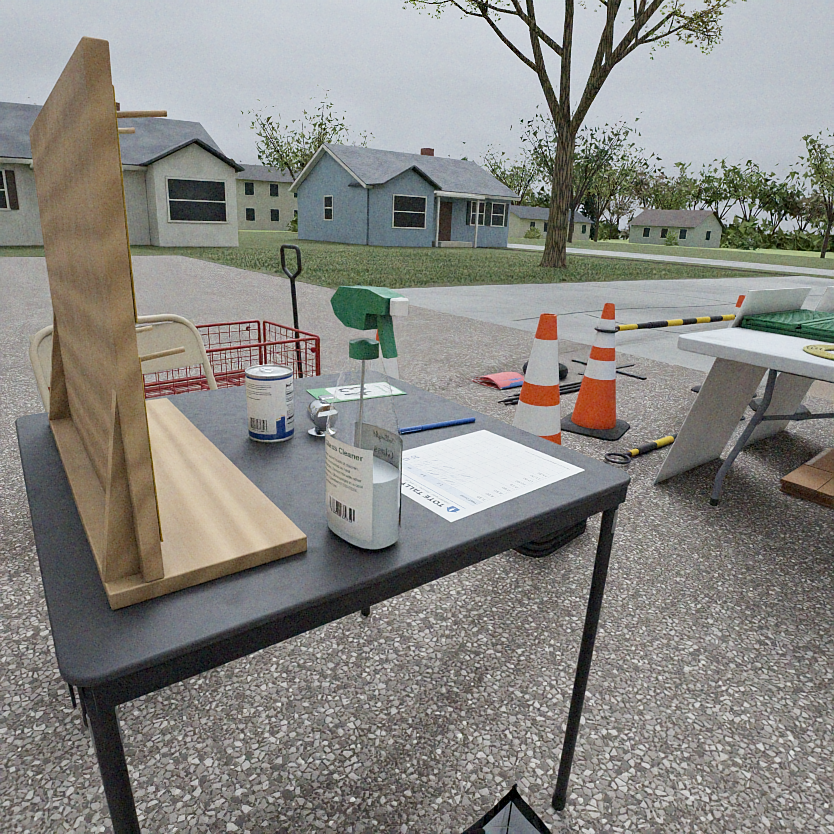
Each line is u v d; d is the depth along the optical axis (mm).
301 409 1106
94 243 468
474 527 698
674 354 5380
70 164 520
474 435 1004
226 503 690
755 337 1963
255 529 635
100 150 417
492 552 707
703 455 2741
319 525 688
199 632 500
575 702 998
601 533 896
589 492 803
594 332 6370
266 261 14693
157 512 558
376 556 628
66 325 773
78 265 573
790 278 18235
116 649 474
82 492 700
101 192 425
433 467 865
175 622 511
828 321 2118
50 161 654
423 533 679
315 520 699
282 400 922
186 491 716
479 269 14630
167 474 761
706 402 2411
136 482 501
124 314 458
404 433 998
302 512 717
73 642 479
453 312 7394
